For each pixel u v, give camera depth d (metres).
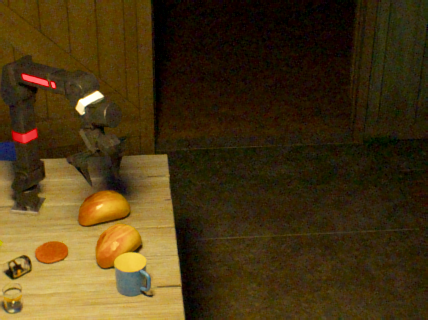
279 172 4.379
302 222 4.015
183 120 4.828
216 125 4.783
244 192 4.222
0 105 4.137
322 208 4.112
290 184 4.286
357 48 4.438
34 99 2.498
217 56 5.546
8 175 2.832
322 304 3.532
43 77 2.359
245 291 3.596
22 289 2.349
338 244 3.875
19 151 2.552
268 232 3.946
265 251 3.827
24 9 3.956
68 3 4.003
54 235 2.557
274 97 5.072
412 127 4.640
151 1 4.216
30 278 2.389
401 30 4.375
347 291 3.602
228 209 4.098
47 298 2.319
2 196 2.728
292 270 3.716
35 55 4.053
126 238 2.424
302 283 3.643
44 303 2.302
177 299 2.320
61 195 2.736
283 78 5.286
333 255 3.807
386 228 3.980
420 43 4.401
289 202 4.153
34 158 2.571
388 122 4.615
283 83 5.228
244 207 4.114
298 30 5.913
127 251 2.422
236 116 4.872
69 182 2.800
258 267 3.731
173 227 2.596
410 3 4.310
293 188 4.256
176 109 4.936
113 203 2.573
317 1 6.372
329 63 5.472
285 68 5.405
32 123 2.526
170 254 2.487
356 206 4.129
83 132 2.338
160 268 2.431
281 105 4.989
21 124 2.498
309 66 5.433
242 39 5.777
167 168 2.877
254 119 4.845
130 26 4.143
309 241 3.892
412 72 4.476
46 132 4.251
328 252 3.825
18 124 2.504
